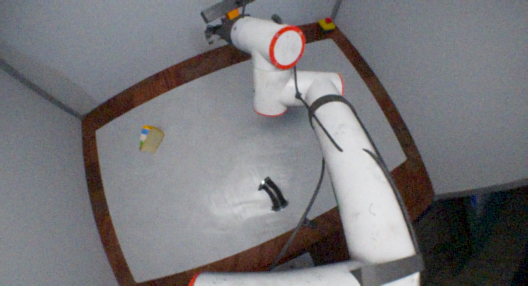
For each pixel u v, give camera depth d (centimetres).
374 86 83.4
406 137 76.8
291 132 75.7
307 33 91.0
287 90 36.4
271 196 64.3
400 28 57.2
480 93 34.5
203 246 63.5
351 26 83.8
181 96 79.0
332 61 86.1
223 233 65.1
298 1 75.4
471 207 83.1
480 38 26.0
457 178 54.2
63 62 44.8
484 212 81.2
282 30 27.0
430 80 55.3
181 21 63.2
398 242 14.6
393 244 14.6
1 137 22.2
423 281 129.4
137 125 75.2
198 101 78.5
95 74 61.2
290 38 28.8
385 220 16.6
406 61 63.1
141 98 78.8
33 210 31.1
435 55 47.8
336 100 30.3
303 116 77.6
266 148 73.8
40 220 32.8
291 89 36.3
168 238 63.6
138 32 57.2
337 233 65.7
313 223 64.0
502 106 26.5
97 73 61.5
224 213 67.0
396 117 79.4
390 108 80.5
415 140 75.4
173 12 57.4
